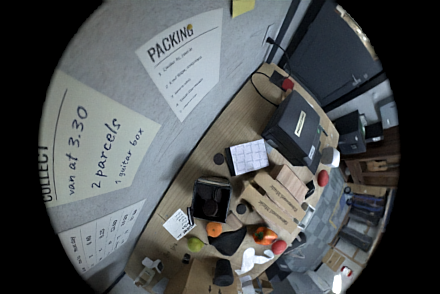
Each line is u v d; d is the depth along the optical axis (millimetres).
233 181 441
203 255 406
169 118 199
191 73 159
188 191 437
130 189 191
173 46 91
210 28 106
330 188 1291
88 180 70
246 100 471
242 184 439
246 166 434
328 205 1260
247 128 460
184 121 263
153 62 87
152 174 264
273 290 766
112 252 173
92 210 84
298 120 301
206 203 288
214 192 283
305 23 432
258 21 164
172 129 235
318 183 414
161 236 414
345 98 724
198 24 86
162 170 313
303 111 305
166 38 75
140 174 207
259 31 214
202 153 451
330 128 463
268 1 99
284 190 351
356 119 626
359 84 387
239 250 409
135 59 67
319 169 442
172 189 437
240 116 464
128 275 352
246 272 391
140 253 395
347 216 1196
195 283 252
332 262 757
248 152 439
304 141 295
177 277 330
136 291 263
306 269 1103
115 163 117
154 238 411
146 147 178
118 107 83
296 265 1139
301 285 602
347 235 784
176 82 146
